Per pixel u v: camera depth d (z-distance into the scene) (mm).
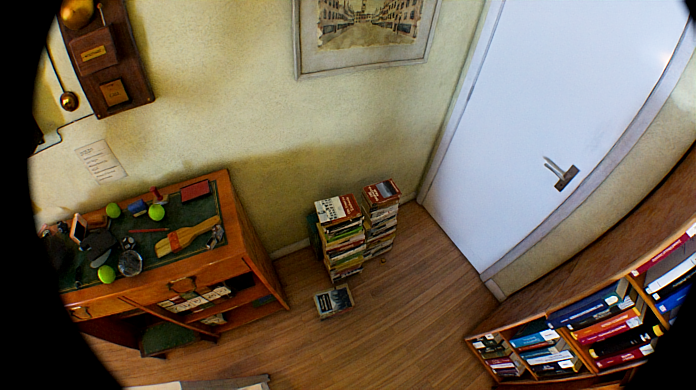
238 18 559
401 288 1427
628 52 550
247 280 943
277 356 1028
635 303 390
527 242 1126
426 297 1395
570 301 566
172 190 707
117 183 602
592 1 594
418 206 1931
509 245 1256
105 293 398
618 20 541
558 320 568
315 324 1200
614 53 596
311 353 1075
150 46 463
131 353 761
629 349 376
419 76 1092
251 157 886
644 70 518
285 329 1149
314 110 910
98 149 501
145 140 597
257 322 1146
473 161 1355
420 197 1902
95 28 328
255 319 1089
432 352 1140
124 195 641
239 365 943
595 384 419
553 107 873
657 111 503
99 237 480
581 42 690
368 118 1099
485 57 1096
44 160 370
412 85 1108
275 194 1094
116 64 392
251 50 638
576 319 509
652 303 331
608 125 688
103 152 517
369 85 974
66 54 311
